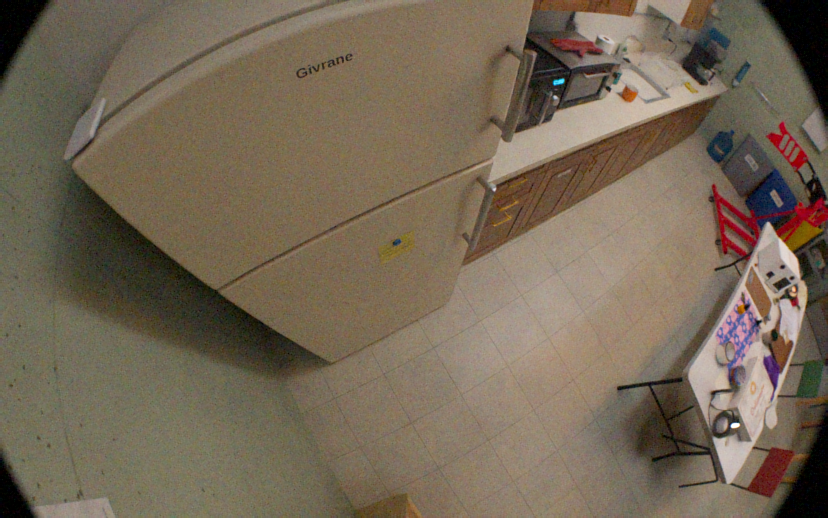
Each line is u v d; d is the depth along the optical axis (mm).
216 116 332
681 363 1632
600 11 898
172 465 492
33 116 311
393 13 327
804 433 1028
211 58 275
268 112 375
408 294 1340
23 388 203
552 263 1960
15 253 258
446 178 756
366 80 412
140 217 372
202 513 474
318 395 1675
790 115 1236
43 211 357
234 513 581
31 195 319
